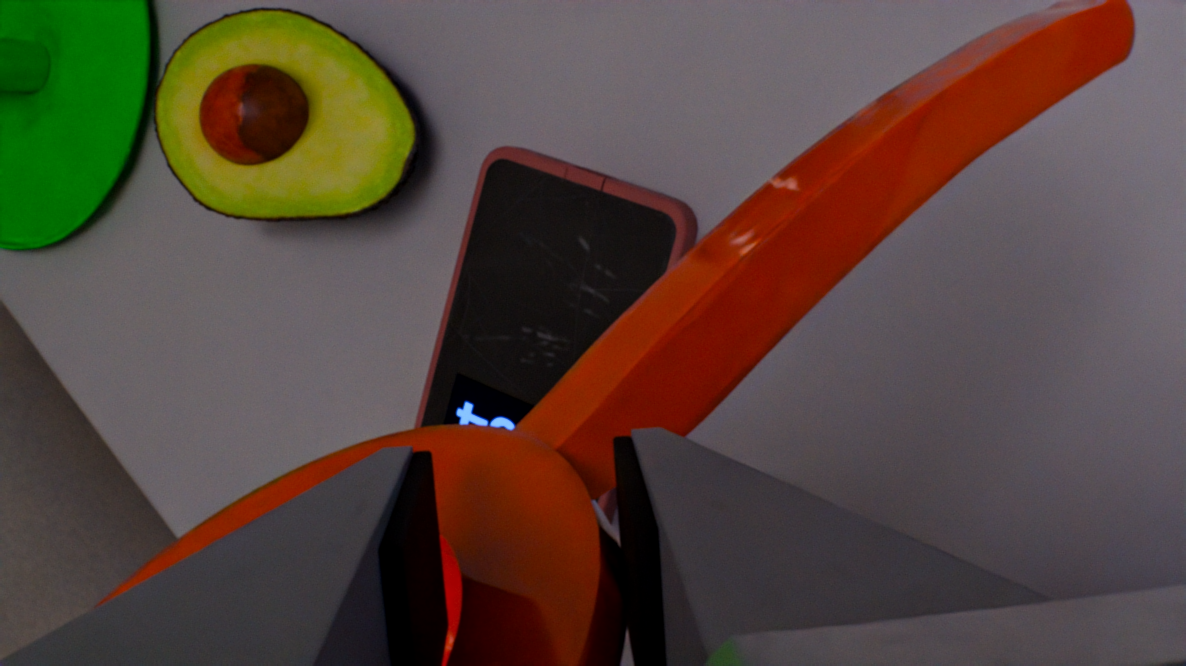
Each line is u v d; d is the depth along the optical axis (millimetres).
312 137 414
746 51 376
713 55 381
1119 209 330
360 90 411
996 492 350
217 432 483
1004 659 60
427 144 430
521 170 403
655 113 391
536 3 408
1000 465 349
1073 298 337
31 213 511
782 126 373
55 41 500
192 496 491
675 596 95
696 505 106
